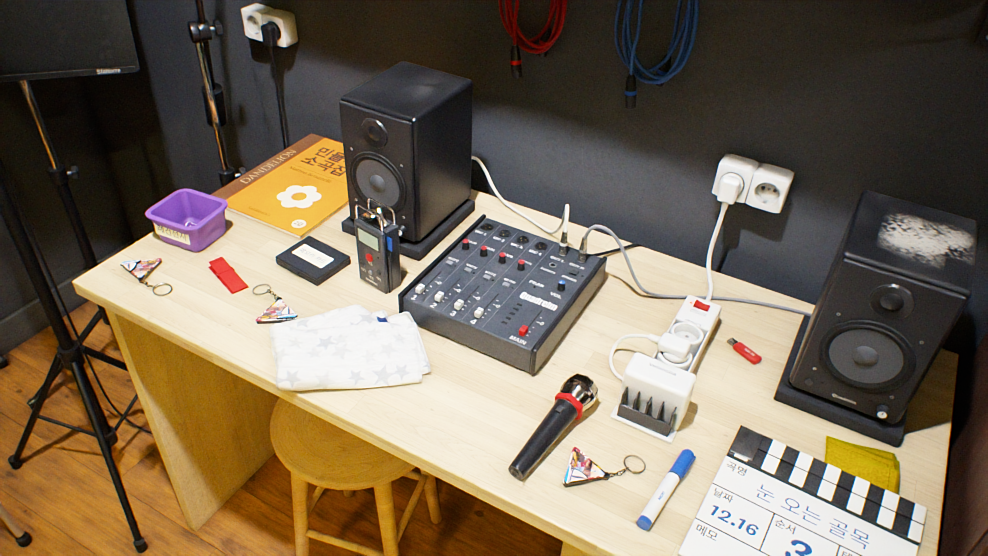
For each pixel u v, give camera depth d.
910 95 1.054
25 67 1.521
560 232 1.390
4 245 2.010
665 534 0.908
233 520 1.732
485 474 0.966
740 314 1.229
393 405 1.050
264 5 1.565
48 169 1.705
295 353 1.069
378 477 1.303
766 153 1.203
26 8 1.486
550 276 1.207
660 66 1.177
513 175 1.484
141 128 2.031
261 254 1.304
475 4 1.319
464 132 1.309
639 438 1.021
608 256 1.338
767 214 1.260
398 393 1.067
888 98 1.070
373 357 1.083
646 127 1.284
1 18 1.481
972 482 0.959
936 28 0.995
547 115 1.369
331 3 1.476
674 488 0.951
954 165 1.075
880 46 1.039
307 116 1.684
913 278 0.900
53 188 2.080
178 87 1.856
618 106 1.288
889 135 1.096
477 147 1.490
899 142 1.095
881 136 1.103
